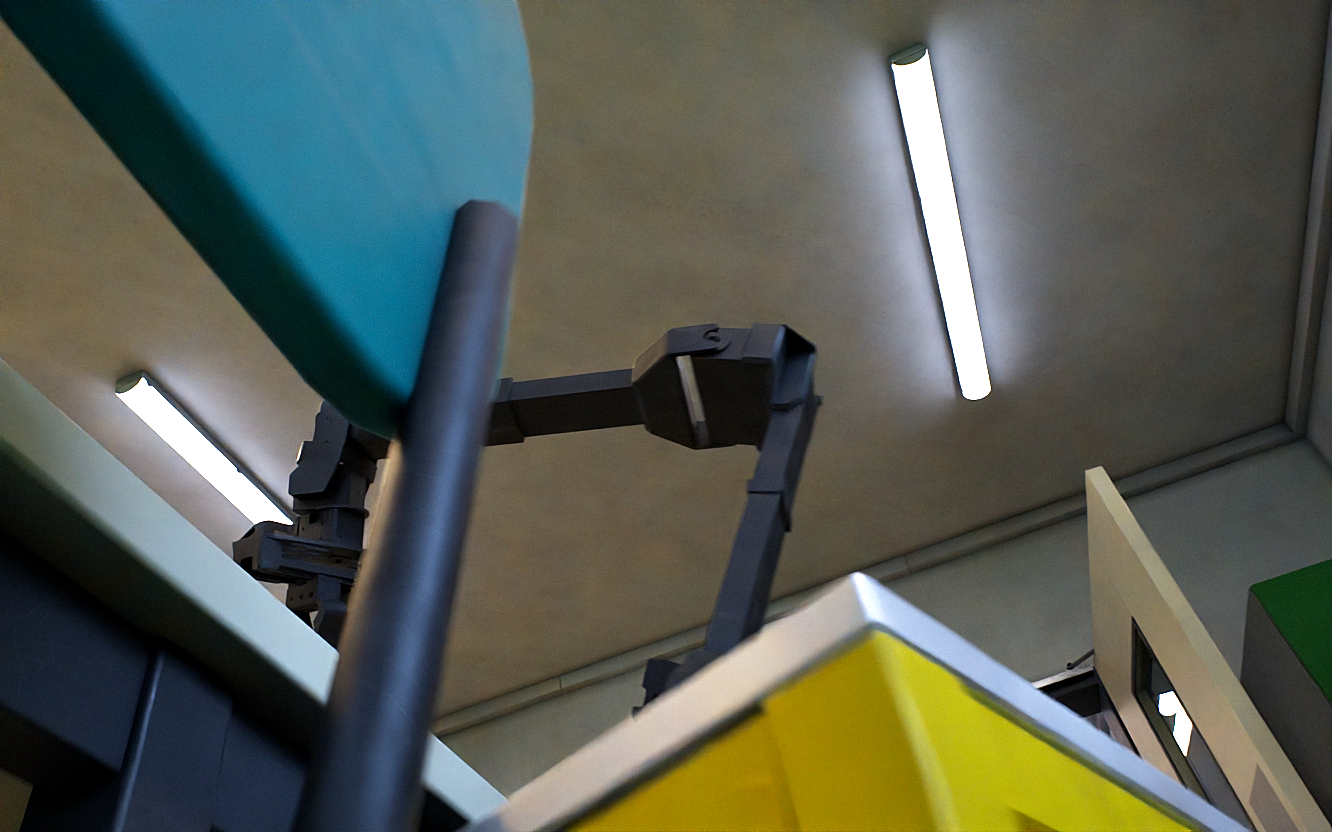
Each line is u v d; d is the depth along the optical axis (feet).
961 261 9.367
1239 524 11.565
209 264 0.578
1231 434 12.050
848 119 8.433
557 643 12.819
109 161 7.709
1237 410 11.766
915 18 7.925
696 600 12.654
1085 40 8.276
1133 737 10.133
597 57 7.745
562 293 9.181
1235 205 9.690
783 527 2.206
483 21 0.992
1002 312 10.163
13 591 0.979
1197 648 7.275
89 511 1.004
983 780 0.691
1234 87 8.798
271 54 0.606
